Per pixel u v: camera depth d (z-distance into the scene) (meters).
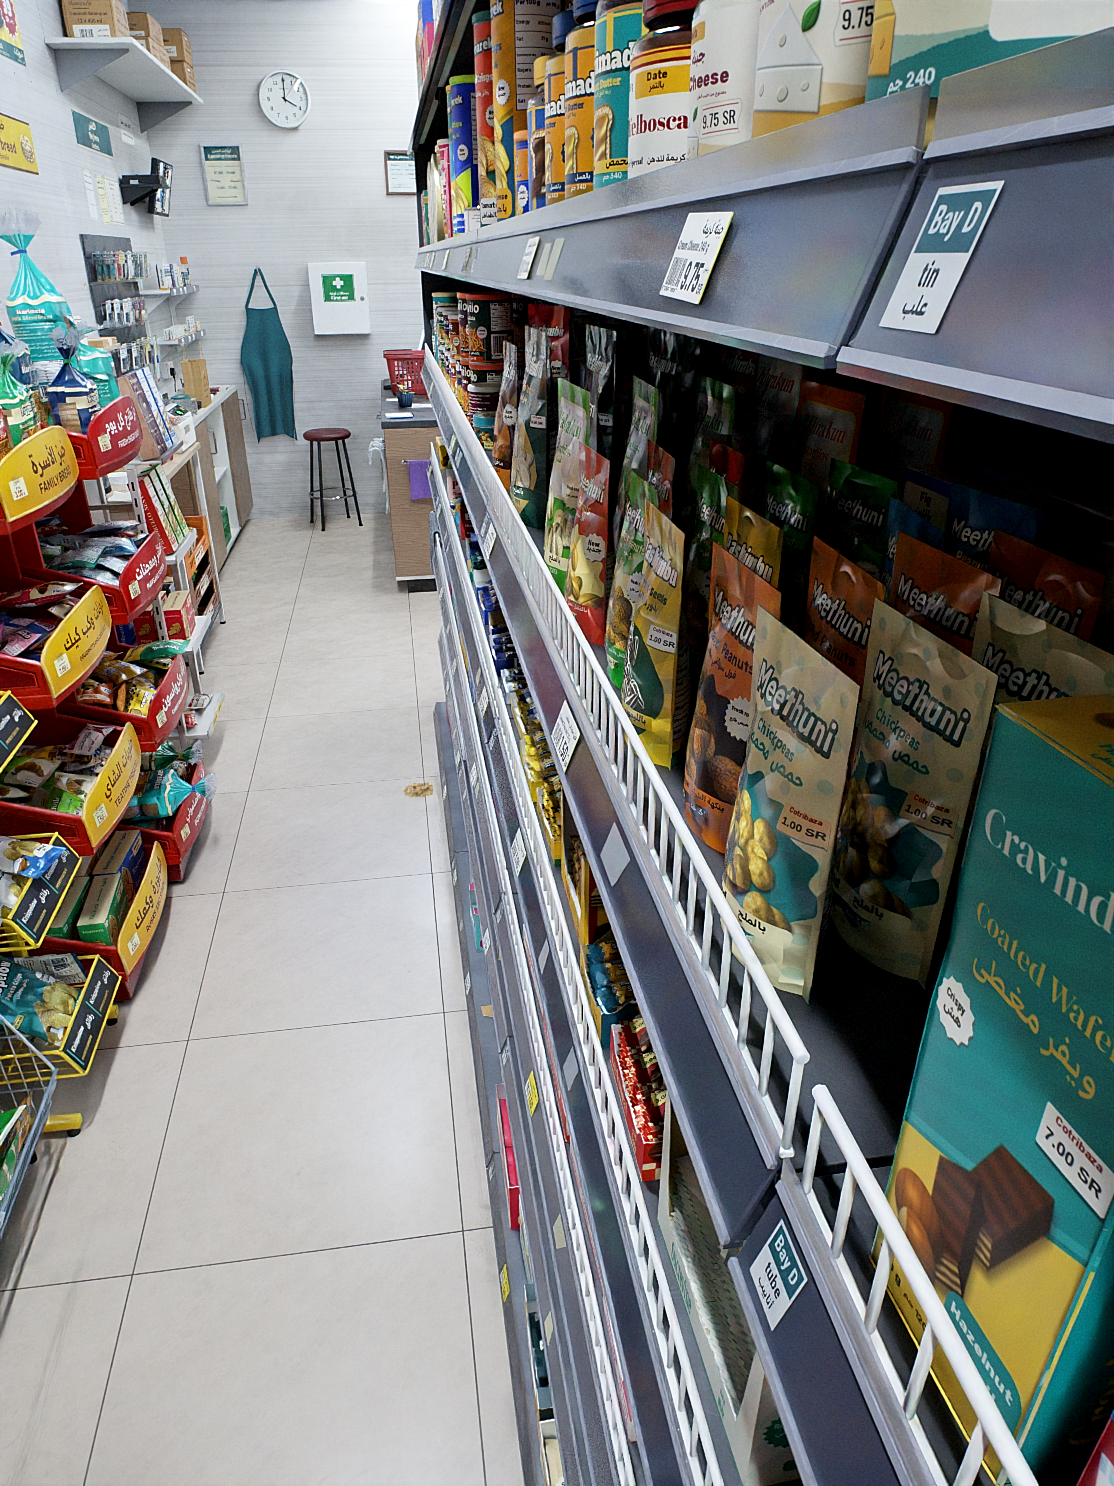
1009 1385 0.229
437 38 1.284
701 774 0.498
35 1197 1.866
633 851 0.504
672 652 0.554
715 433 0.848
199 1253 1.760
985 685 0.347
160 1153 1.962
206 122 5.682
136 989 2.408
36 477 1.892
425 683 4.125
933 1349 0.237
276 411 6.442
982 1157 0.231
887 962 0.417
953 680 0.366
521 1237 1.541
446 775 2.995
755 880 0.400
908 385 0.175
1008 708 0.208
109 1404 1.520
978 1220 0.235
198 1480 1.422
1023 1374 0.223
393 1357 1.589
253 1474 1.430
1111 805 0.181
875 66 0.228
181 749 3.592
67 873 2.005
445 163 1.649
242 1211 1.840
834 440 0.798
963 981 0.234
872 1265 0.296
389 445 4.856
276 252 6.050
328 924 2.640
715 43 0.345
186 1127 2.021
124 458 2.414
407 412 5.074
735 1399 0.524
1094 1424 0.231
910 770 0.386
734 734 0.472
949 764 0.369
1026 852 0.206
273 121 5.695
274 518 6.784
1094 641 0.564
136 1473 1.430
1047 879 0.200
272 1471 1.434
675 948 0.432
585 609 0.767
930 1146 0.256
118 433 2.356
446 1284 1.705
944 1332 0.228
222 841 3.021
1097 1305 0.205
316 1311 1.661
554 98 0.650
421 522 5.055
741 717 0.467
